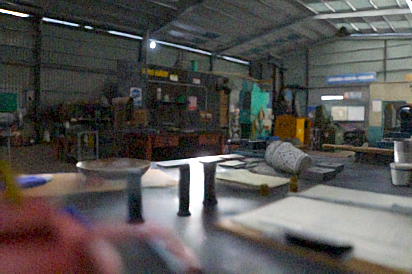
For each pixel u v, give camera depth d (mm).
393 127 2348
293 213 391
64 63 11334
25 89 10365
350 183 609
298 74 17492
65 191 102
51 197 101
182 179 389
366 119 14601
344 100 15461
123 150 4447
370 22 12290
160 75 4842
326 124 9364
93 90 12457
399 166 570
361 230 319
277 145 744
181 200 392
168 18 12199
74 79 11814
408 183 571
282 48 17498
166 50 15081
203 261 261
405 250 260
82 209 402
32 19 10343
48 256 91
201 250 285
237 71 19183
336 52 15523
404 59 13062
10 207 99
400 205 394
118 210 407
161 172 713
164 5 10937
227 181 600
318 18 12208
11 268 82
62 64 11280
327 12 11989
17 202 100
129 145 4374
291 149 718
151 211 409
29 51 10445
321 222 352
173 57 15394
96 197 471
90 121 12215
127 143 4356
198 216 393
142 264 251
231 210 422
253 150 1113
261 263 257
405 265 231
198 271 229
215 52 16979
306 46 16774
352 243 284
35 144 10481
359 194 490
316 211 398
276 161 731
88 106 12100
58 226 107
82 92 12001
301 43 16715
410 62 12872
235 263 258
